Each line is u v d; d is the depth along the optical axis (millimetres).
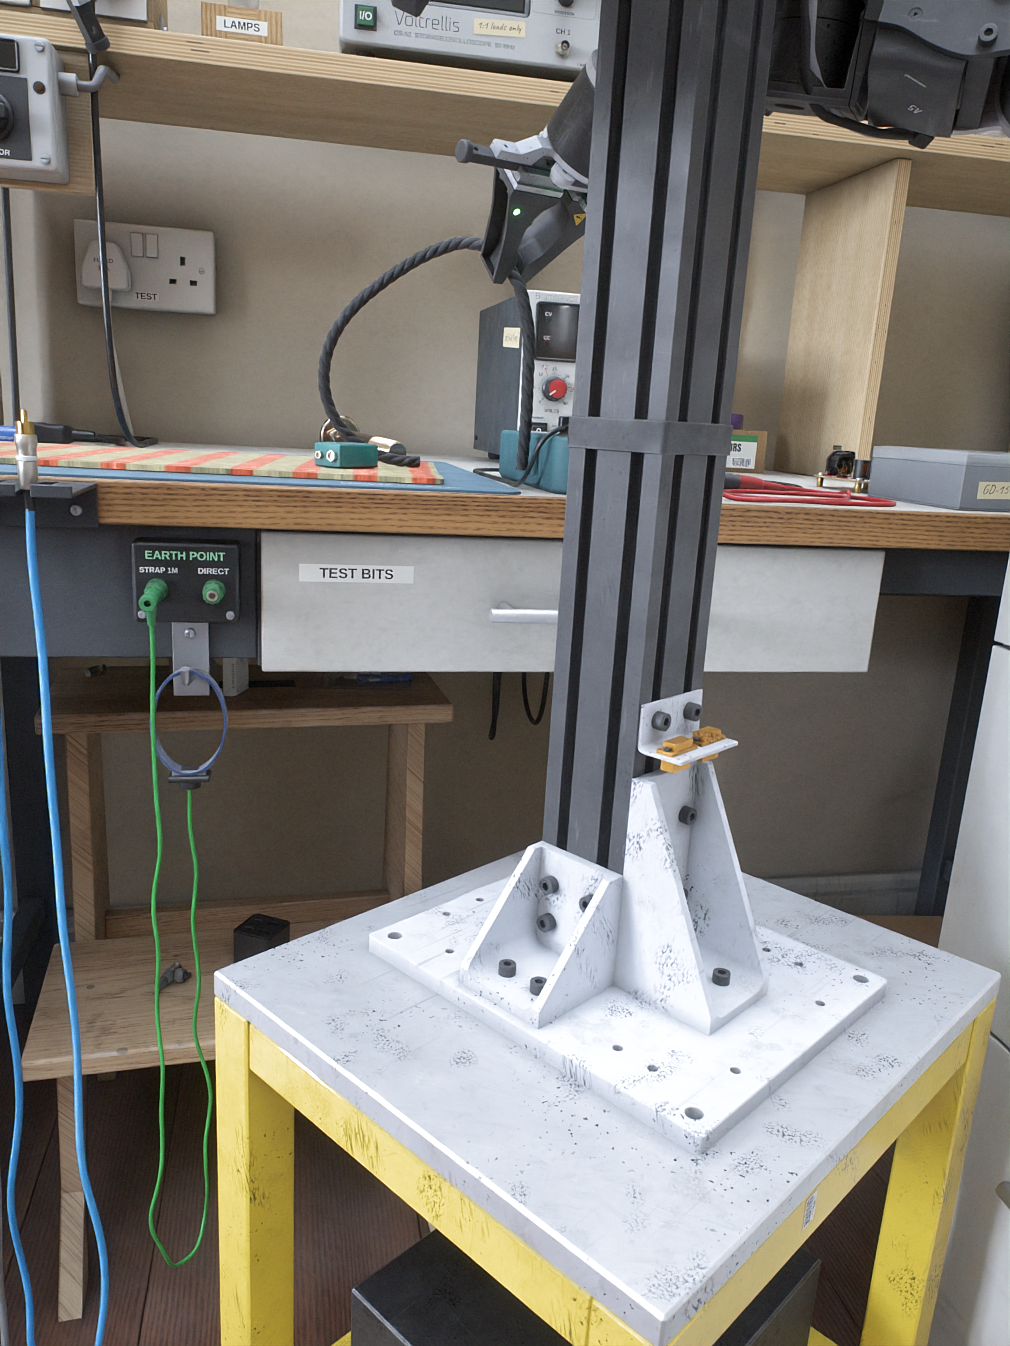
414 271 1216
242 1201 599
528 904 591
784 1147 466
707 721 1452
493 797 1415
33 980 1261
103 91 988
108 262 1090
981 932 700
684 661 554
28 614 671
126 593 680
